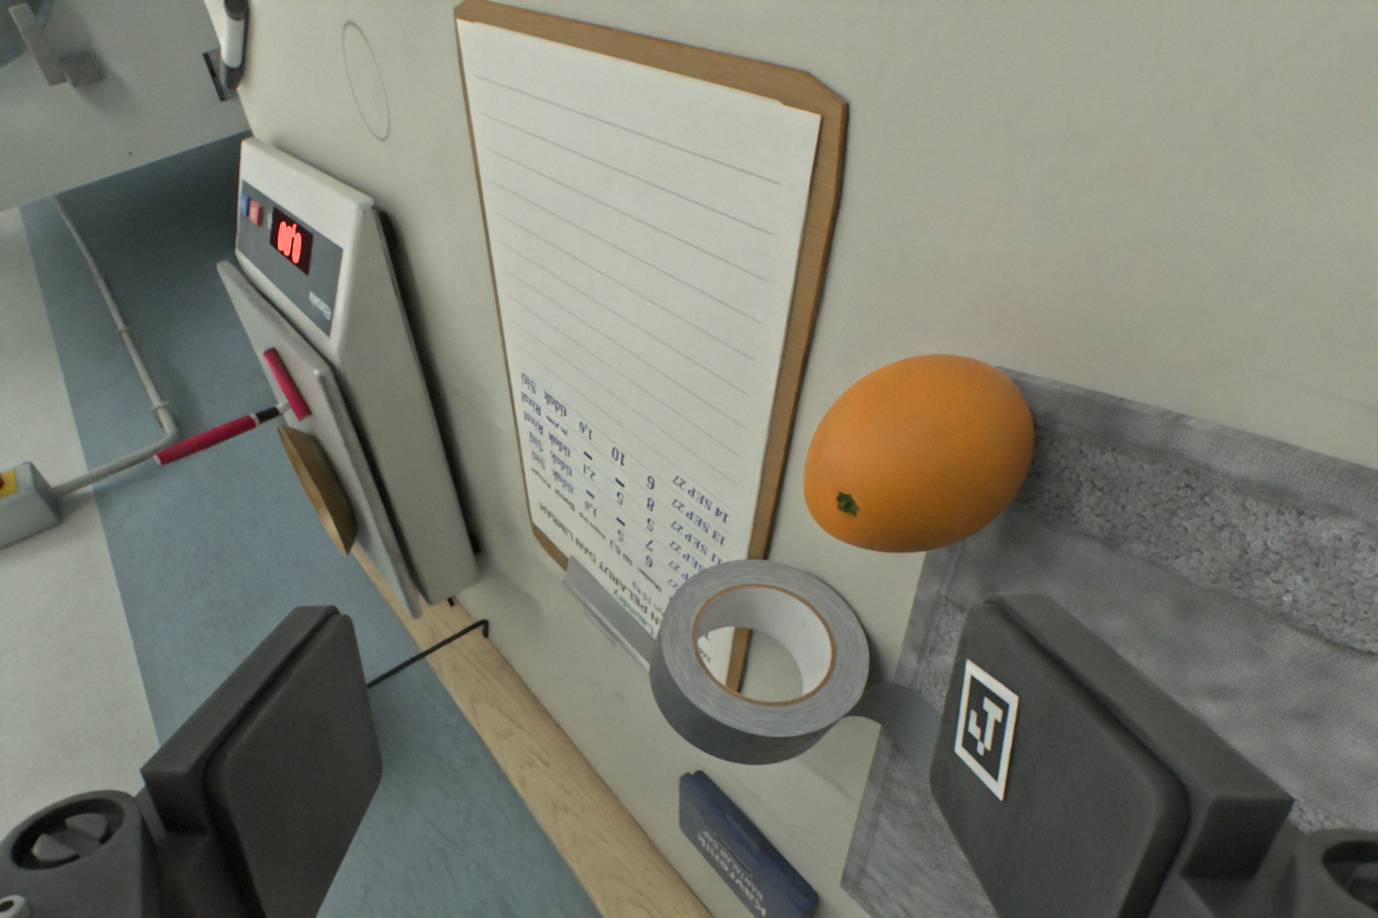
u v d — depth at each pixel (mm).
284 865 82
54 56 1578
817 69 189
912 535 174
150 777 69
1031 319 172
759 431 271
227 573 1125
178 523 1243
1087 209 152
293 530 1171
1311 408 137
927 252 187
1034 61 148
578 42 257
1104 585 184
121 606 1117
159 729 930
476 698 851
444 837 757
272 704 80
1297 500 141
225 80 654
